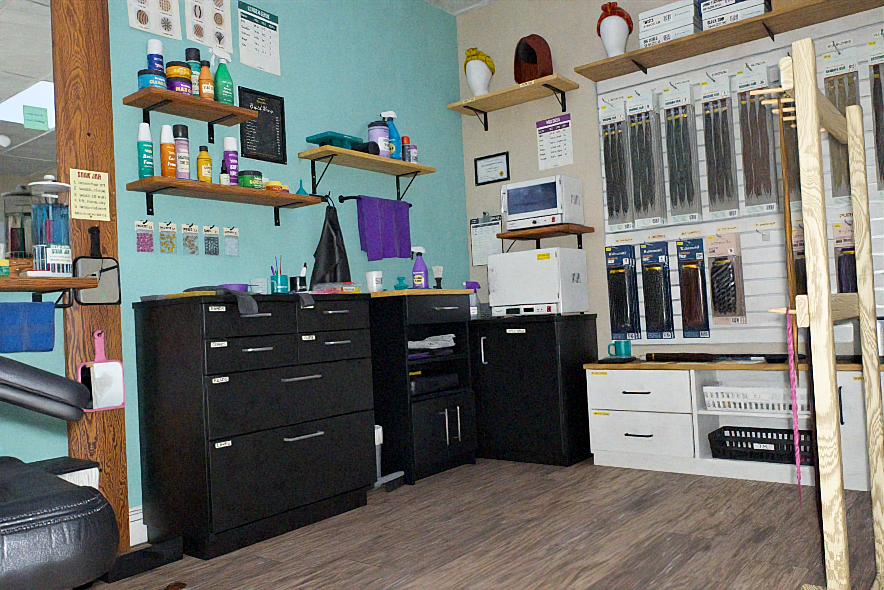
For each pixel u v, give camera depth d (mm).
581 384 3585
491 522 2604
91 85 2485
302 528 2653
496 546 2334
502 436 3611
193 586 2116
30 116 2335
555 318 3405
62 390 802
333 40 3496
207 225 2875
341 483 2755
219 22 2974
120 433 2496
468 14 4275
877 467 1693
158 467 2496
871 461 1701
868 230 1702
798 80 1262
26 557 843
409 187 3892
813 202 1249
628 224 3603
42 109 2366
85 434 2401
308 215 3304
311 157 3283
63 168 2393
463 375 3649
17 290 2178
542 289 3521
